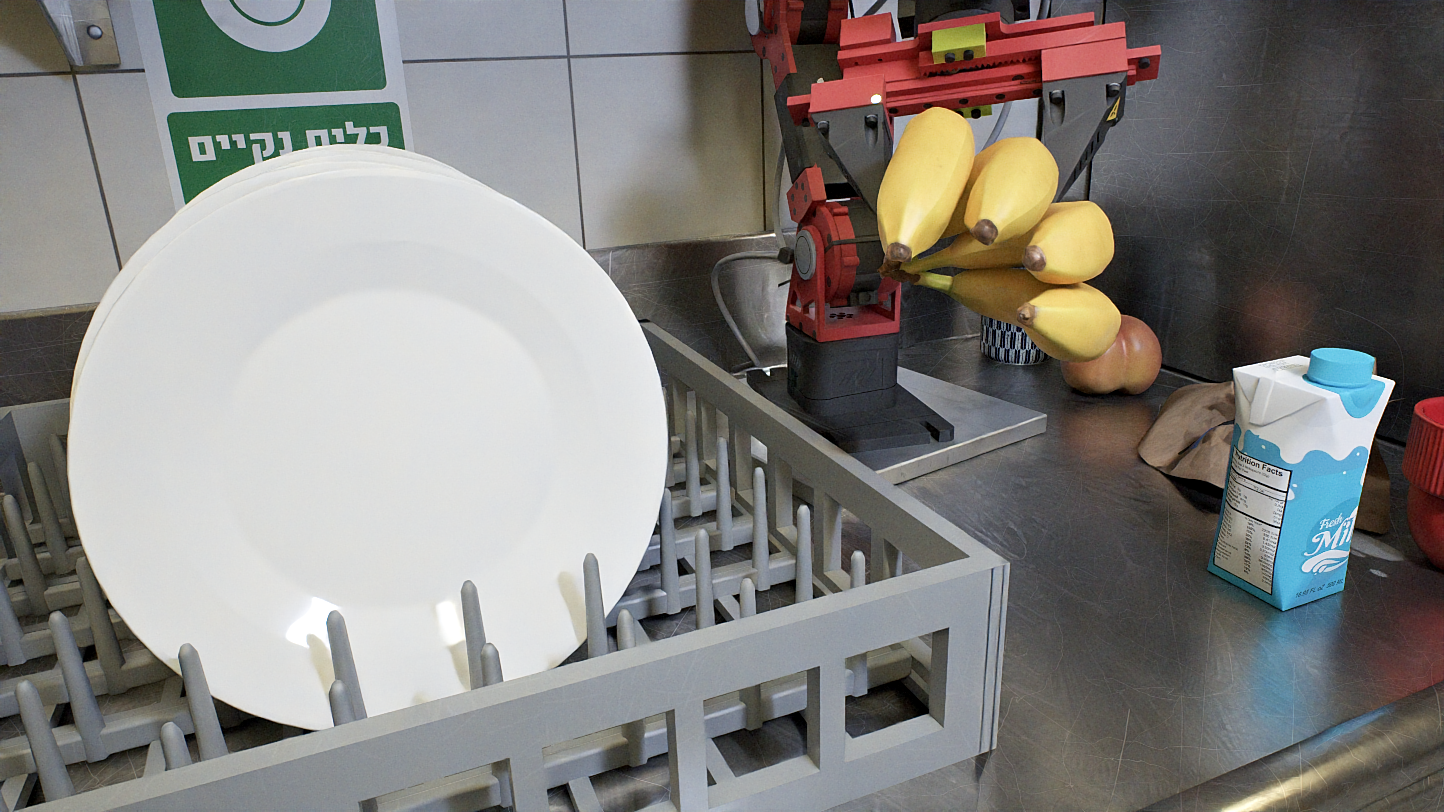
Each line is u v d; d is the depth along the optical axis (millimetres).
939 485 722
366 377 453
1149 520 654
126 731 441
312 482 445
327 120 807
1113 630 530
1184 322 937
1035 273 388
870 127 531
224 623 422
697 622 487
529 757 341
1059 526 651
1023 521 660
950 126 412
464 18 826
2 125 720
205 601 419
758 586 562
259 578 434
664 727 426
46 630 522
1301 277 815
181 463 419
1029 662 505
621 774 435
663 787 426
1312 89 779
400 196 442
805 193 763
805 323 800
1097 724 455
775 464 602
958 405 841
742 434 661
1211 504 674
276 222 424
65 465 648
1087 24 499
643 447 488
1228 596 559
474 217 455
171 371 413
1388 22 716
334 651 413
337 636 411
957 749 432
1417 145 711
